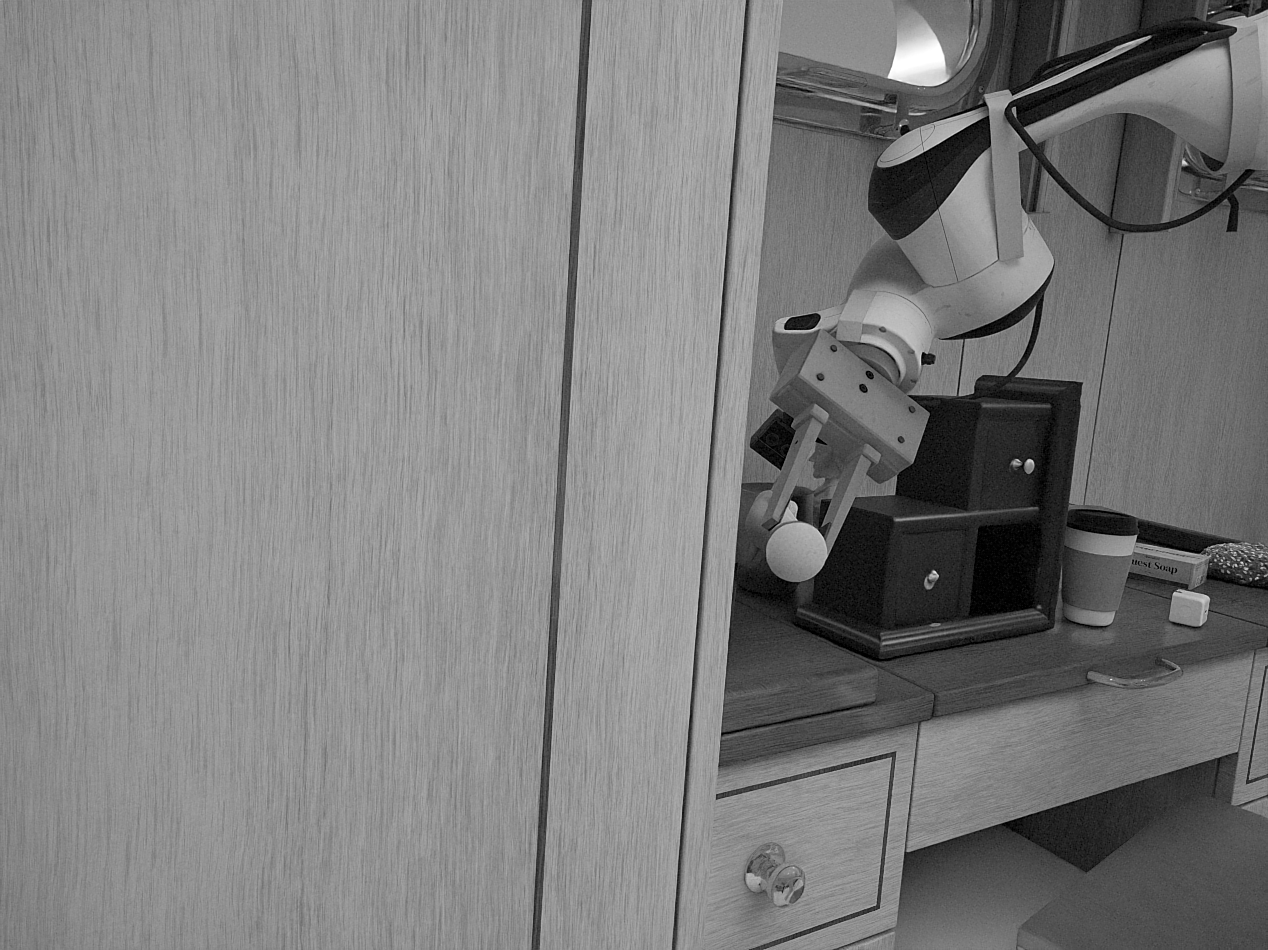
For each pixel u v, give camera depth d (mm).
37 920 340
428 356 376
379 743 393
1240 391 1747
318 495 364
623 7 394
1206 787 1055
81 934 348
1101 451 1572
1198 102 712
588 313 408
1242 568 1162
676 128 415
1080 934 771
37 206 305
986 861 1111
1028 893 1055
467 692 409
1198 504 1741
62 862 341
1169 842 924
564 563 423
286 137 338
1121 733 909
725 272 444
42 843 336
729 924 692
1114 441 1585
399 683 393
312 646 372
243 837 371
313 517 364
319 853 388
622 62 397
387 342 367
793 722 677
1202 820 972
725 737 647
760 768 682
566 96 387
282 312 346
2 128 298
